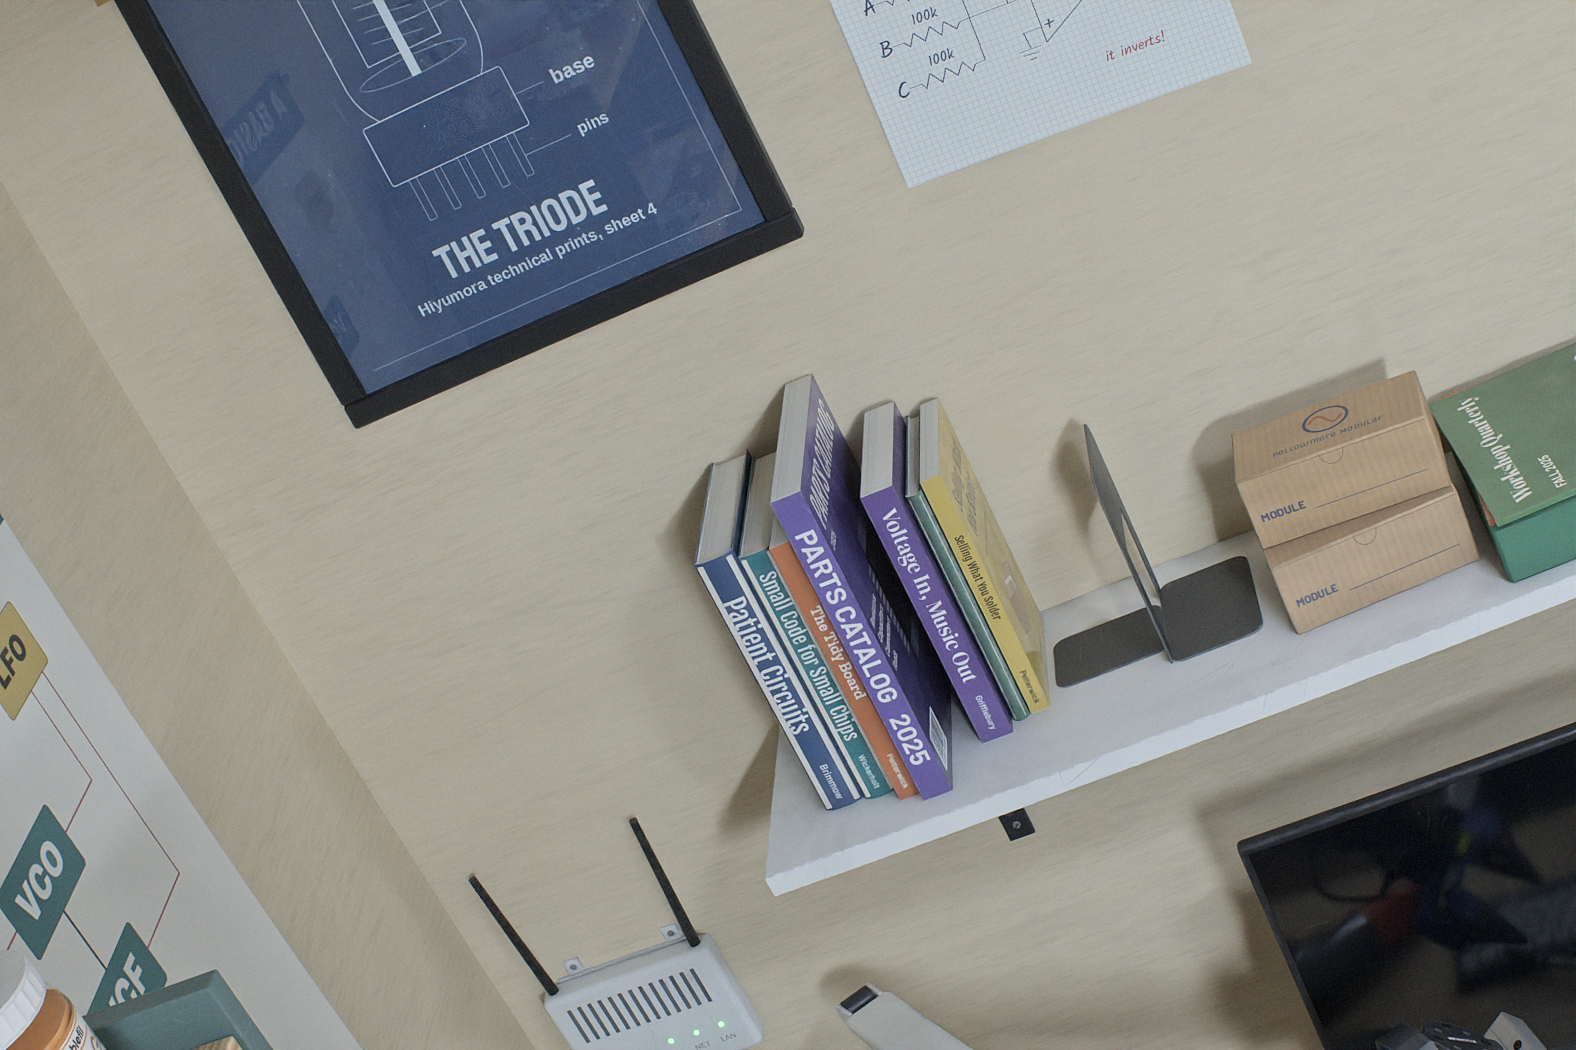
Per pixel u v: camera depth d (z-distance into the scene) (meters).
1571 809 1.868
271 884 1.892
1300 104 1.812
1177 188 1.847
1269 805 2.093
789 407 1.877
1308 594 1.787
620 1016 2.183
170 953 1.706
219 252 1.905
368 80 1.826
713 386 1.939
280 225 1.882
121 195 1.886
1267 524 1.795
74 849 1.639
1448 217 1.846
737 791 2.109
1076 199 1.855
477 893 2.143
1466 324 1.885
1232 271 1.876
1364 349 1.899
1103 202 1.855
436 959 2.123
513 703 2.079
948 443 1.881
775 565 1.790
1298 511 1.787
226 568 2.024
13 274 1.852
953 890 2.146
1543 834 1.881
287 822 1.958
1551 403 1.800
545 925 2.183
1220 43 1.793
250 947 1.819
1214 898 2.139
